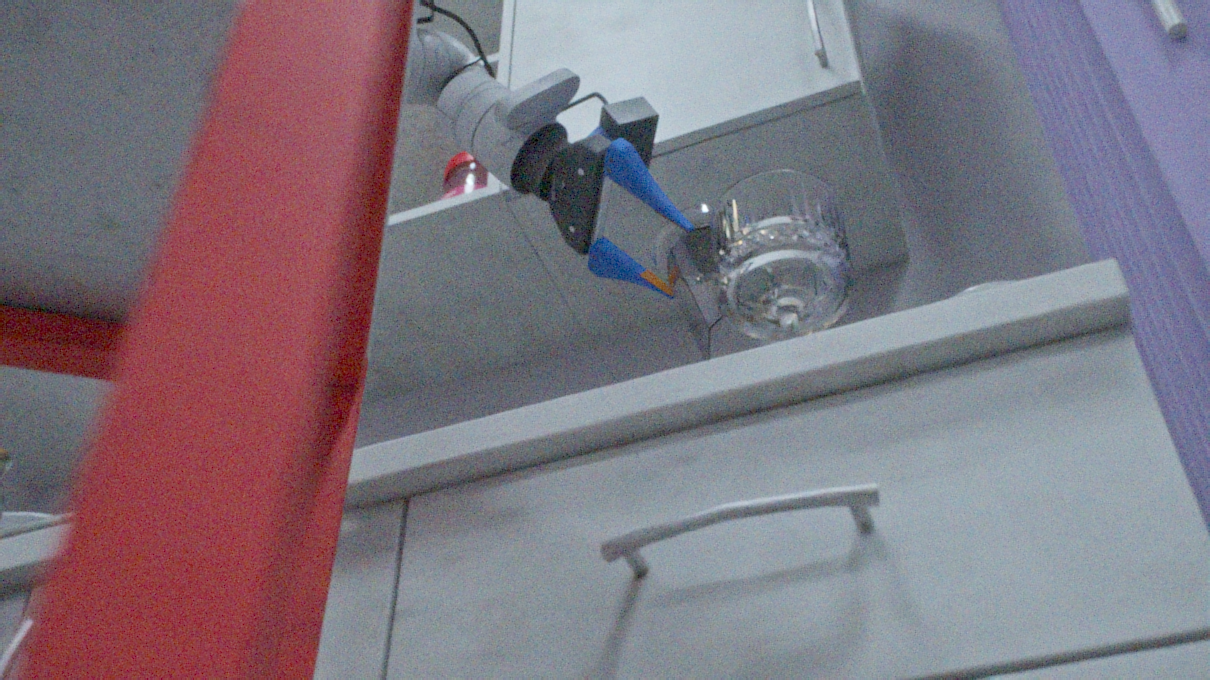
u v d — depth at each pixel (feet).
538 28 5.162
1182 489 1.972
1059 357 2.212
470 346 5.192
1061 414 2.137
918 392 2.274
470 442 2.516
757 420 2.369
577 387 5.051
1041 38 4.075
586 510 2.382
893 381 2.311
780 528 2.195
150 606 0.516
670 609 2.173
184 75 1.936
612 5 5.063
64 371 2.332
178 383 0.593
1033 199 4.796
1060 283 2.228
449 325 5.091
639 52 4.778
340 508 2.200
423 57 3.664
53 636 0.498
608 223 4.666
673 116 4.442
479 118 3.544
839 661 1.997
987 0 5.657
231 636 0.517
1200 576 1.874
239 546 0.544
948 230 4.855
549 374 5.160
